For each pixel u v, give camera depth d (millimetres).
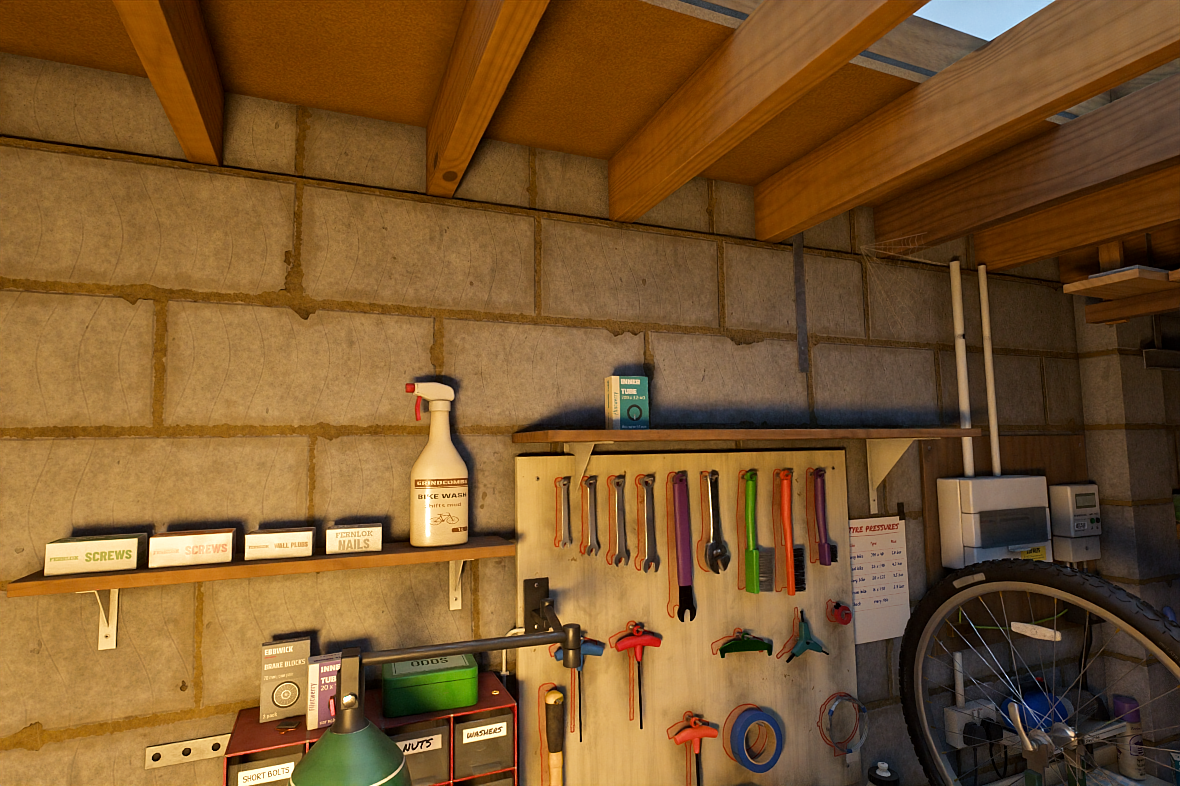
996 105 982
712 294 1430
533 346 1252
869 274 1626
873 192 1226
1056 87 901
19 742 898
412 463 1142
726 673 1312
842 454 1486
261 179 1086
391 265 1159
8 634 904
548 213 1290
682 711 1265
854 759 1377
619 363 1323
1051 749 1120
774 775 1336
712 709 1292
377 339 1138
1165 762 1757
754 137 1296
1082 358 1930
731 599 1333
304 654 987
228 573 904
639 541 1261
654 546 1273
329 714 939
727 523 1345
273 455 1056
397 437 1136
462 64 904
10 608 907
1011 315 1833
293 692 975
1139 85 1292
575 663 837
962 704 1587
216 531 953
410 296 1167
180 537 912
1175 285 1380
